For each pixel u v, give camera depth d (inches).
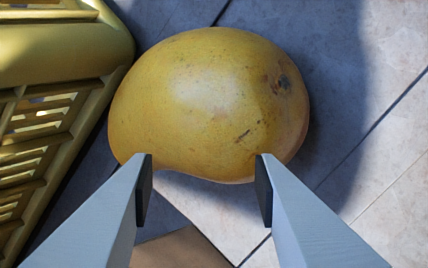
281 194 5.63
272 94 9.04
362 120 10.12
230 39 9.29
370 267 4.05
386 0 9.52
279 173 6.33
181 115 9.27
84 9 12.21
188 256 11.66
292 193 5.66
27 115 14.79
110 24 11.89
